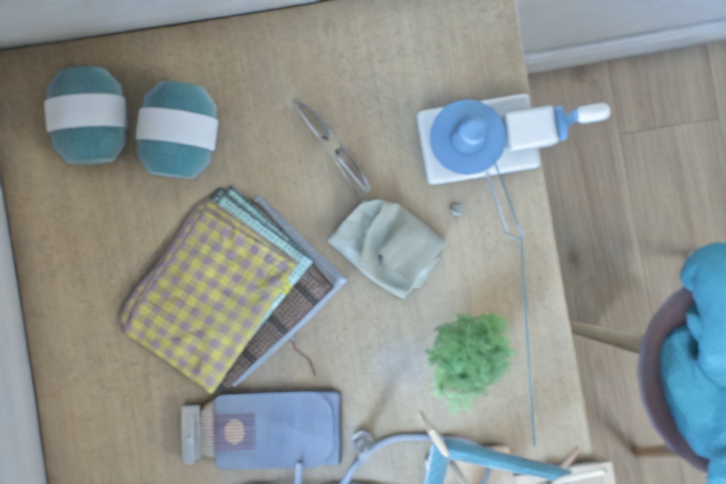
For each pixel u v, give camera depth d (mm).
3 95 1393
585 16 1782
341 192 1389
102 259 1387
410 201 1389
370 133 1391
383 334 1384
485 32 1394
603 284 2145
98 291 1386
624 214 2149
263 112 1392
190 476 1379
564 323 1384
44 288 1386
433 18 1395
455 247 1387
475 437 1380
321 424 1362
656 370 1671
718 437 1593
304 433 1361
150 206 1389
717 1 1852
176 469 1380
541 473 1202
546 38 1911
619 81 2156
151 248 1387
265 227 1362
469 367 1296
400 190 1389
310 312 1377
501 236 1387
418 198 1389
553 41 1951
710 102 2154
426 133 1369
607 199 2149
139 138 1323
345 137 1391
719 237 2147
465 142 1273
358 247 1365
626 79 2156
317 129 1391
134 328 1370
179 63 1394
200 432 1366
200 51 1394
